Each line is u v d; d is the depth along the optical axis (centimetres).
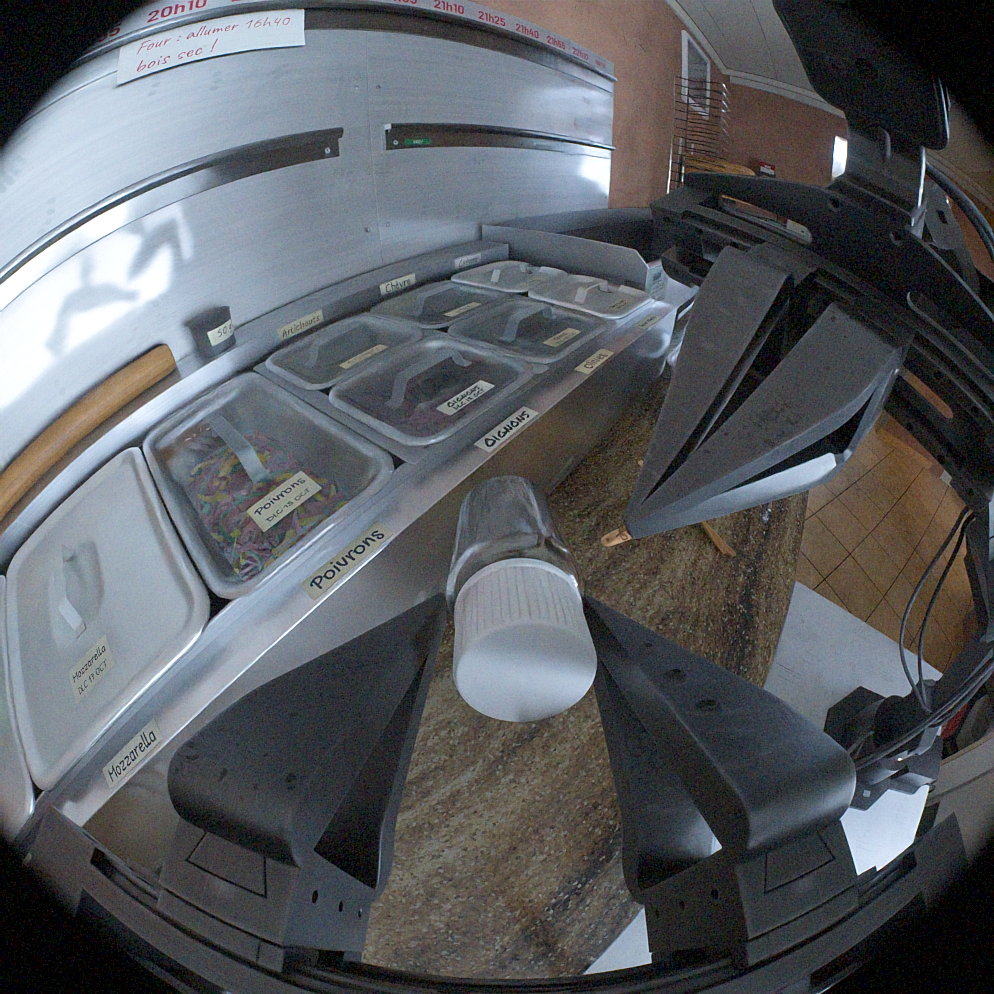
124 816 12.9
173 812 17.4
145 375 36.7
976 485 5.5
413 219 65.3
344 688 5.7
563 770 34.4
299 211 47.7
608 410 54.9
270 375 43.6
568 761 35.1
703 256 12.8
